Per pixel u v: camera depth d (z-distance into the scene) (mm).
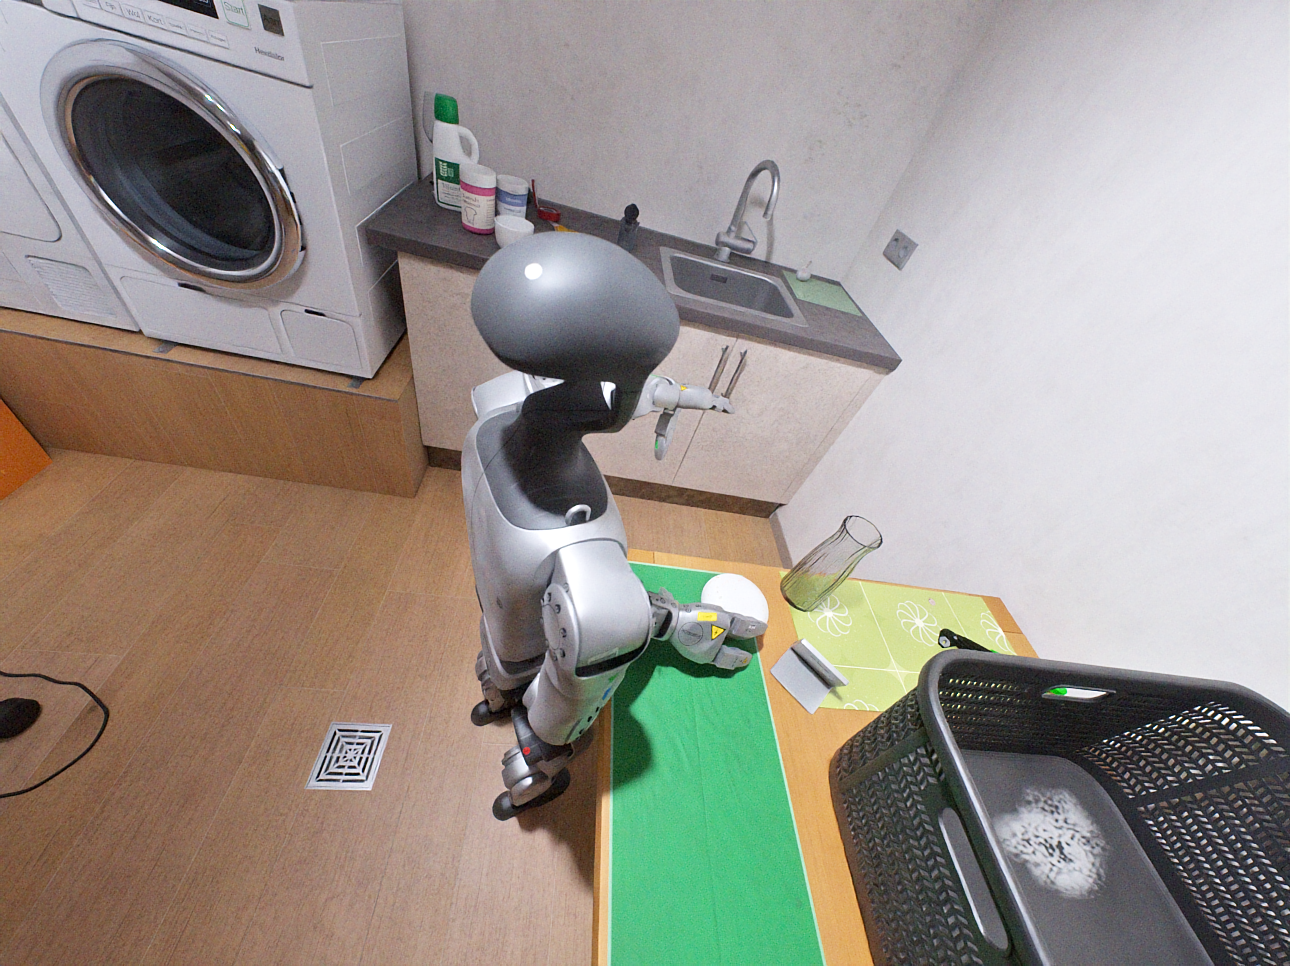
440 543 1596
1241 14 777
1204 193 788
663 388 696
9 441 1322
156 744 1054
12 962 810
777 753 646
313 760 1106
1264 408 684
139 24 808
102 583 1249
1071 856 647
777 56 1347
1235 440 708
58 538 1298
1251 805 594
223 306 1195
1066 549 912
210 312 1206
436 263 1208
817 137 1493
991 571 1054
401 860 1025
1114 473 853
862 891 540
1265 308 698
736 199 1621
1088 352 927
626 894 501
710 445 1713
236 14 799
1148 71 899
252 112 905
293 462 1543
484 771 1177
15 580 1203
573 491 384
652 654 701
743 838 565
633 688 658
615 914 488
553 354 269
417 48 1319
